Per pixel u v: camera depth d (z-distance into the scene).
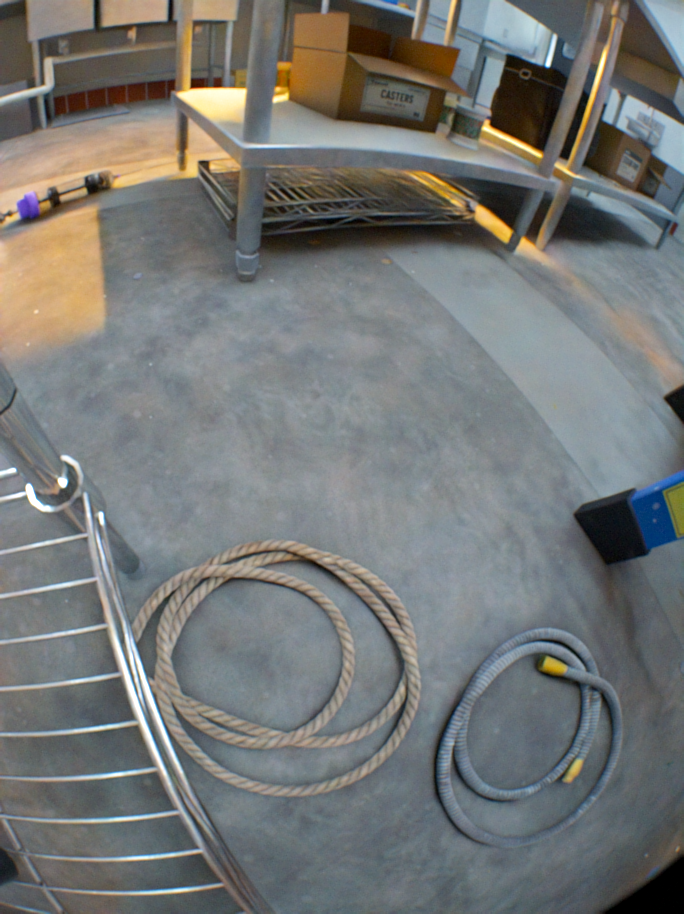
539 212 1.293
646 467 0.465
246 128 0.474
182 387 0.505
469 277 0.788
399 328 0.632
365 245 0.823
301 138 0.535
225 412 0.484
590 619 0.306
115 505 0.383
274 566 0.360
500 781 0.188
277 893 0.108
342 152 0.535
